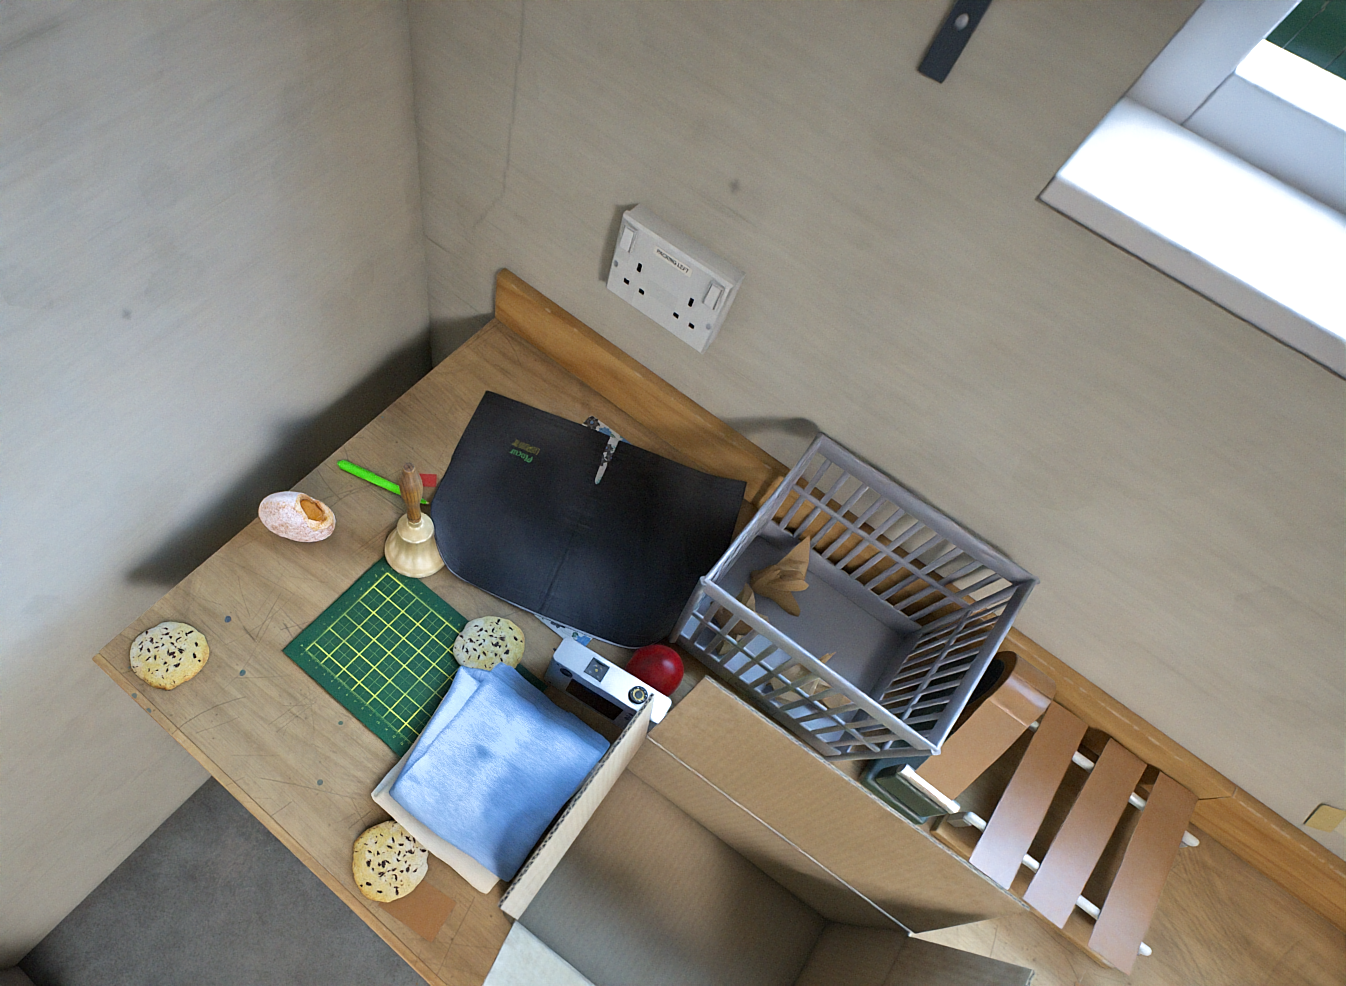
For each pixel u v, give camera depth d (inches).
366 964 56.66
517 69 24.78
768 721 19.01
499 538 30.81
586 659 25.92
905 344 22.68
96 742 42.58
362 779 26.88
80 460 27.83
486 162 28.94
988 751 24.91
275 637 28.59
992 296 19.93
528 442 32.71
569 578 30.39
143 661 27.35
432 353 43.35
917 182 19.09
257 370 32.34
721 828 25.70
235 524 39.00
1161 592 23.05
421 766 26.08
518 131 26.71
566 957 25.09
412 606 29.36
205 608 28.79
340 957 56.69
